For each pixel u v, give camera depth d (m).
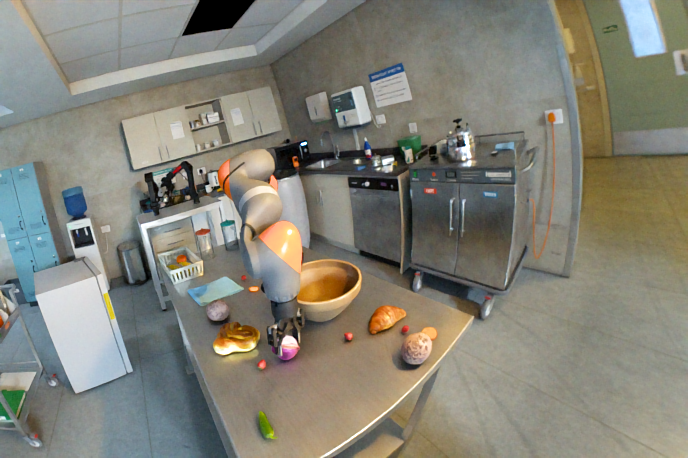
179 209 2.655
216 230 3.023
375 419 0.239
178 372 1.546
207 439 0.926
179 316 0.995
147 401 1.336
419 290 1.140
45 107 3.241
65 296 1.583
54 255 3.137
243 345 0.674
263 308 0.858
